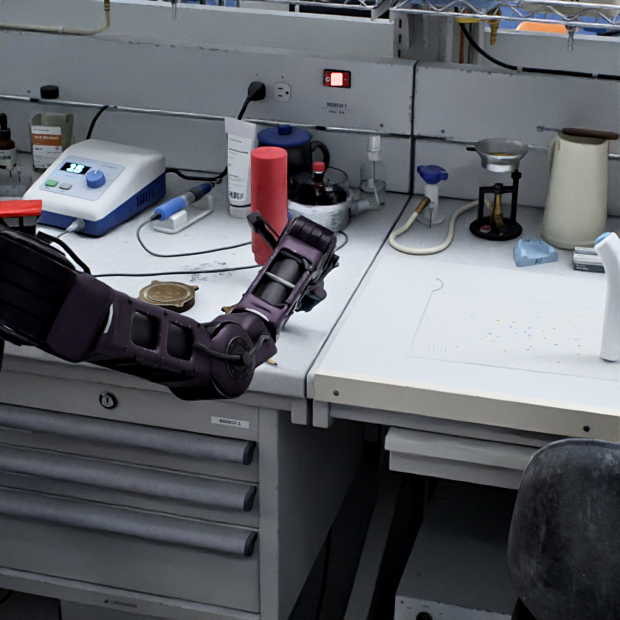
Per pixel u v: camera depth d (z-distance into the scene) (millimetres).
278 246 1823
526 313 2093
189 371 1594
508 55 2811
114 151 2435
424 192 2398
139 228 2299
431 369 1940
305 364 1962
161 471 2136
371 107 2454
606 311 1929
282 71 2470
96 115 2572
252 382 1964
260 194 2111
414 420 1957
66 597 2275
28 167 2630
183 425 2077
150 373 1631
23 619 2798
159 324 1558
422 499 2797
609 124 2356
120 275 2211
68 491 2200
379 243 2331
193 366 1599
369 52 2884
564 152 2264
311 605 2843
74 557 2252
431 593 2351
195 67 2510
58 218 2355
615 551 1740
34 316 1399
